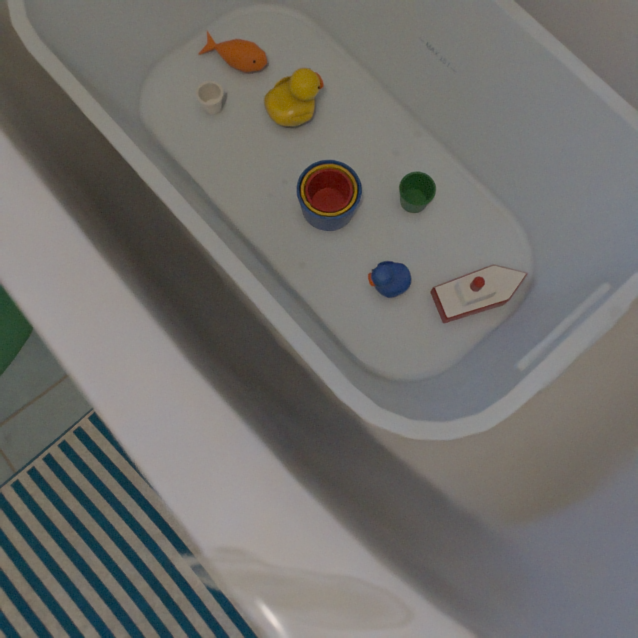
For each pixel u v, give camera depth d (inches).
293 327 25.83
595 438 31.38
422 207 36.09
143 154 27.59
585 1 29.98
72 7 32.57
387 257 36.21
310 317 35.02
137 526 37.10
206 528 16.72
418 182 36.51
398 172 37.52
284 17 39.98
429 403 28.66
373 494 30.43
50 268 18.38
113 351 17.82
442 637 16.21
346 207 34.57
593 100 29.08
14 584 36.19
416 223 36.75
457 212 36.97
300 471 19.45
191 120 38.10
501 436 33.47
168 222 36.43
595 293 27.32
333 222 35.06
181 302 31.76
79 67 32.56
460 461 33.14
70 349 17.81
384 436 33.62
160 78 38.75
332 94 38.71
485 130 34.79
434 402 28.71
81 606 35.98
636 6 28.08
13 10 29.23
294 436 29.26
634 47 29.35
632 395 32.25
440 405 27.90
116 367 17.71
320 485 21.36
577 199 32.67
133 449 17.18
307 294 35.58
